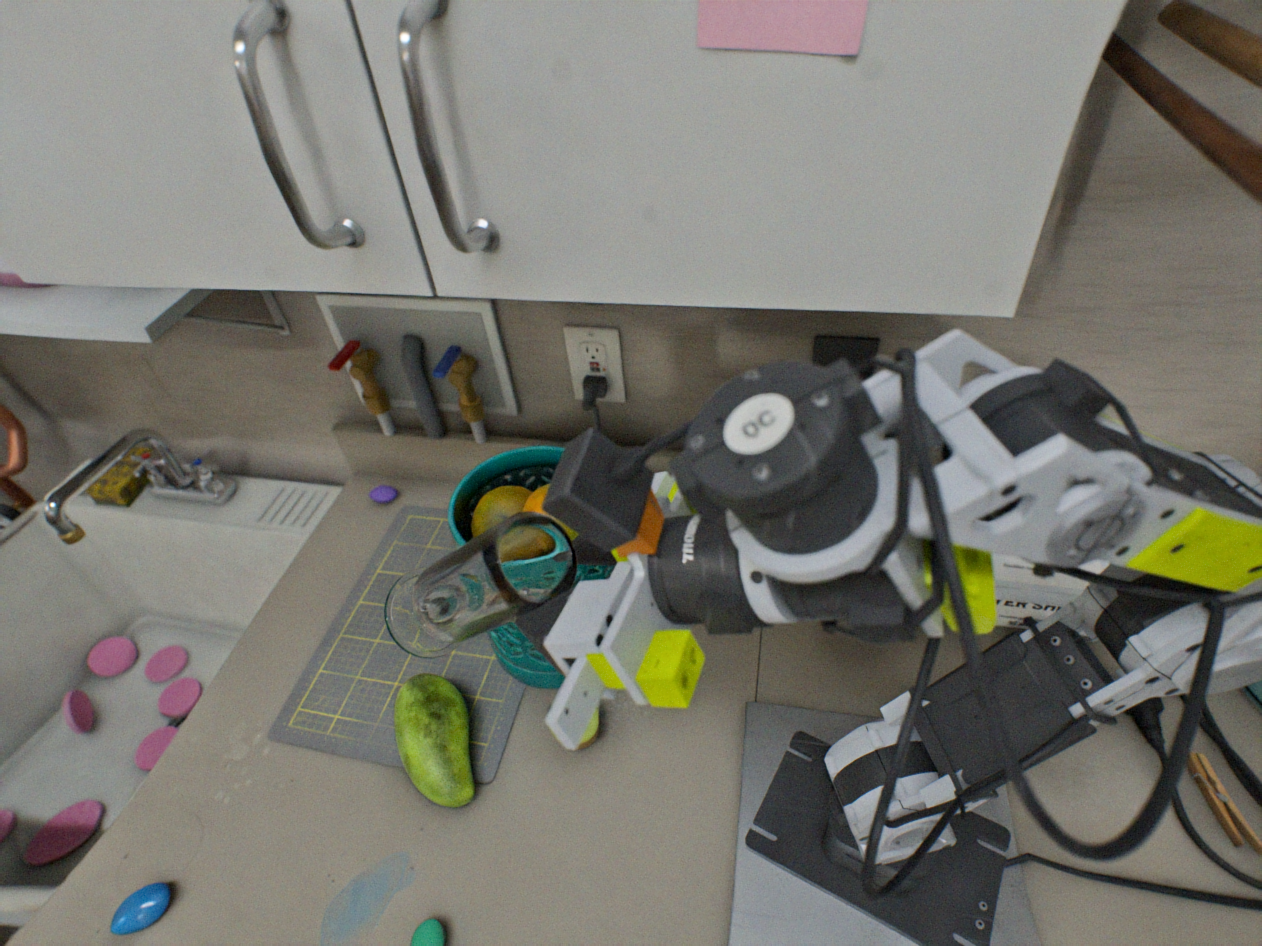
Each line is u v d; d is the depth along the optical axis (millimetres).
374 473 1069
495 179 403
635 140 371
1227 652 383
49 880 1023
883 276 394
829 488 242
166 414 1152
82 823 1061
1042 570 293
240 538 1101
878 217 372
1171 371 729
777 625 819
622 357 870
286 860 669
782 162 363
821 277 402
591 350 864
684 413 912
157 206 466
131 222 480
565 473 317
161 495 1135
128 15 382
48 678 1195
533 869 649
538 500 650
